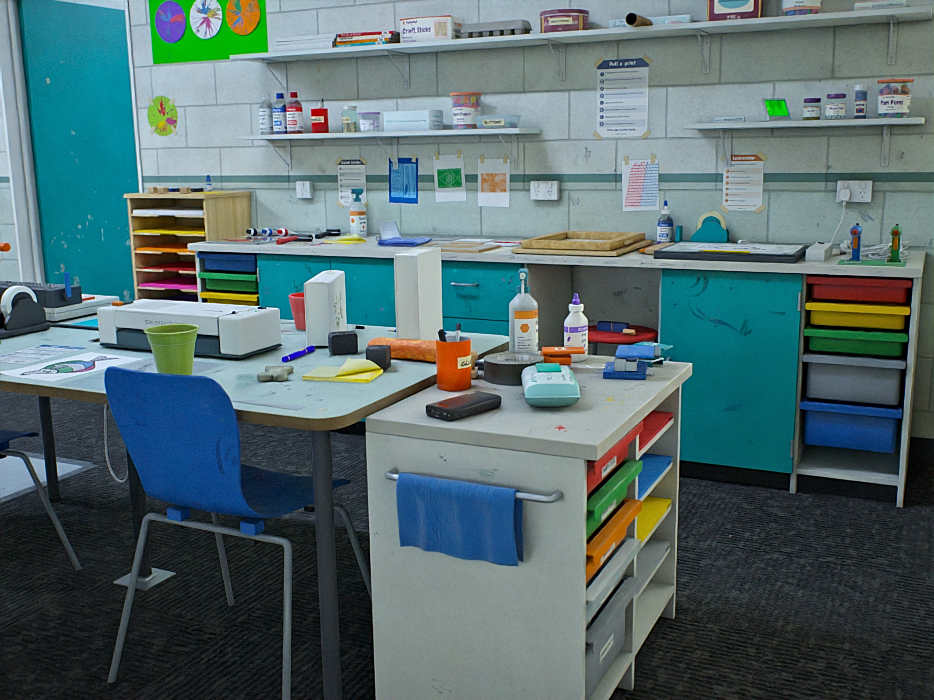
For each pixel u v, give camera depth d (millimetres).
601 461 1782
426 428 1866
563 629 1818
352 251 3905
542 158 4077
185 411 1934
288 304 4115
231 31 4630
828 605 2539
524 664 1869
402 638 1984
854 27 3482
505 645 1880
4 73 5339
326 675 2035
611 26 3782
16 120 5428
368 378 2125
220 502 2008
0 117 5394
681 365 2332
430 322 2520
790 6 3397
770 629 2419
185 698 2155
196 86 4779
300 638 2412
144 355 2451
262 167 4697
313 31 4440
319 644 2381
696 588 2649
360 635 2422
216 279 4293
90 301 3066
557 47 3963
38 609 2590
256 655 2334
